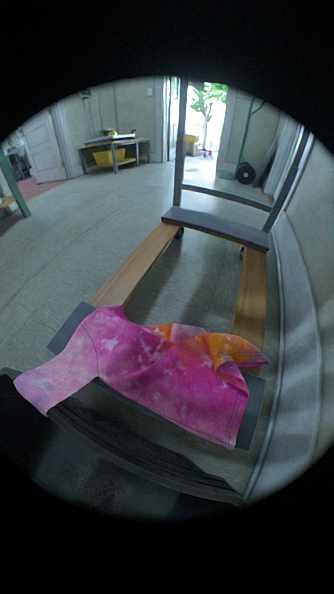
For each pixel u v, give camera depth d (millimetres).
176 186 643
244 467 252
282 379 364
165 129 1753
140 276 445
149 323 496
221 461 269
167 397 245
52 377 209
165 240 549
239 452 278
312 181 444
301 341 350
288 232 631
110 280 436
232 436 200
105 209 999
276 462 209
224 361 263
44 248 748
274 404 331
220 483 128
